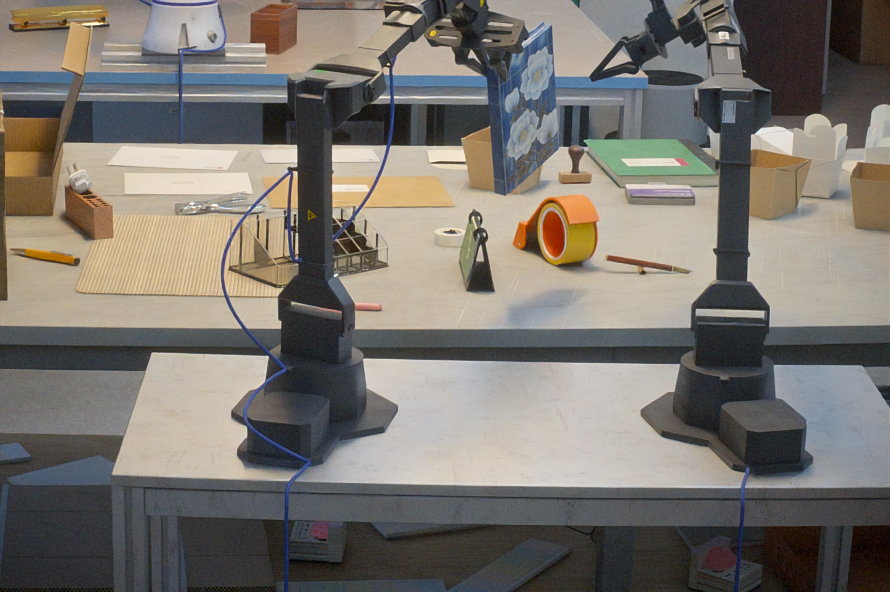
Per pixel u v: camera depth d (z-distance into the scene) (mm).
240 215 3749
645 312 3247
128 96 5156
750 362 2816
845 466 2685
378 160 4182
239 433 2760
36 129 4149
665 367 3069
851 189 3740
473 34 3083
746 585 3579
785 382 3010
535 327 3161
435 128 7302
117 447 4202
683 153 4203
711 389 2783
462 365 3059
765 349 3264
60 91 5150
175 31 5134
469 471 2652
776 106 8574
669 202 3899
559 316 3217
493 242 3621
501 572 3647
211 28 5169
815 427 2828
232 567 3481
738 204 2839
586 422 2836
